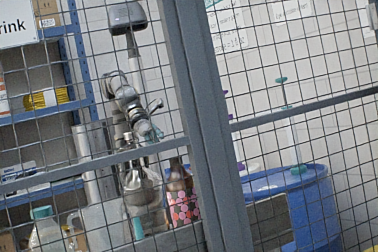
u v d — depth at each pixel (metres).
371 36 2.169
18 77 3.279
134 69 2.165
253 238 1.426
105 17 3.517
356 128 2.363
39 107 2.995
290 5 2.590
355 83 2.312
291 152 2.424
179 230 1.343
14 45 1.155
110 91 1.914
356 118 2.350
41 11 2.988
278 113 1.423
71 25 2.970
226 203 1.340
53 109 2.913
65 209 3.365
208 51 1.347
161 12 1.315
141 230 1.420
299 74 2.645
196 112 1.328
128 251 1.288
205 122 1.325
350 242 2.548
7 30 1.150
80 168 1.208
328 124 2.527
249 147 3.198
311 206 2.142
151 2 3.650
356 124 2.358
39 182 1.170
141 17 2.105
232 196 1.347
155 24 3.656
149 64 3.628
